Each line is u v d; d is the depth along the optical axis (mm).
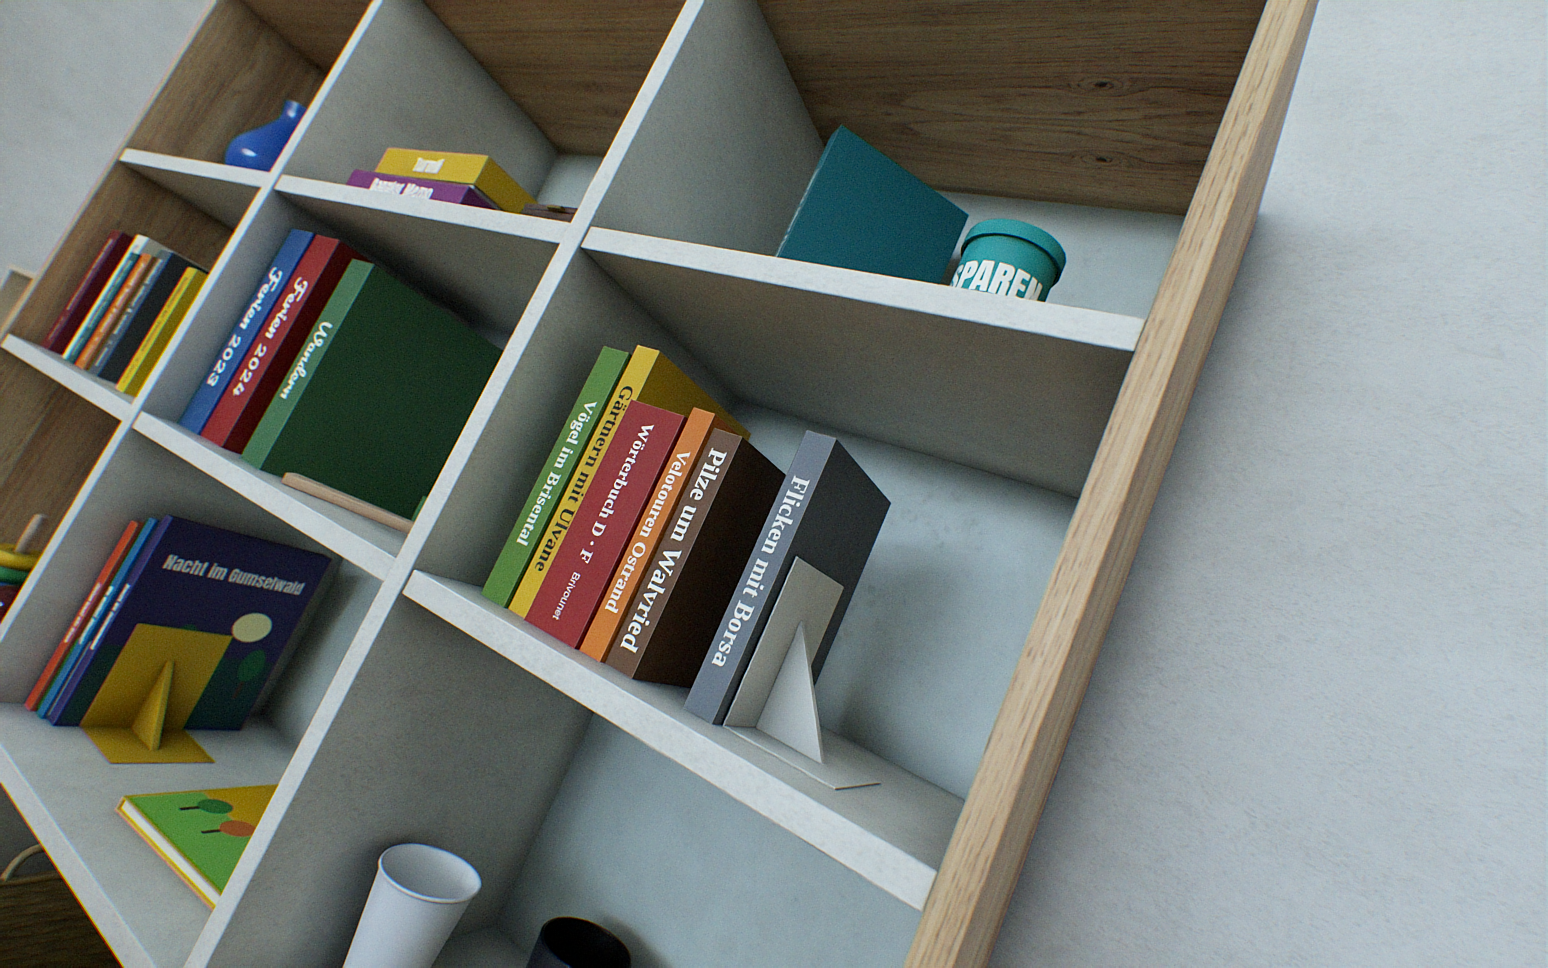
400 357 891
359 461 887
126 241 1147
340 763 598
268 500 709
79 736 834
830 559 593
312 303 881
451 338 941
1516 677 567
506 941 806
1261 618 644
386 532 746
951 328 495
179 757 878
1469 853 546
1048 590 400
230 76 1224
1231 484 687
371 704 606
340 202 836
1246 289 737
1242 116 441
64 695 840
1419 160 711
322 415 834
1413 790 569
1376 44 763
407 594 595
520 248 720
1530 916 524
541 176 1220
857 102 821
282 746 1021
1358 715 597
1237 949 581
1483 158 690
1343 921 561
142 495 888
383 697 614
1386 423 653
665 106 682
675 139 704
